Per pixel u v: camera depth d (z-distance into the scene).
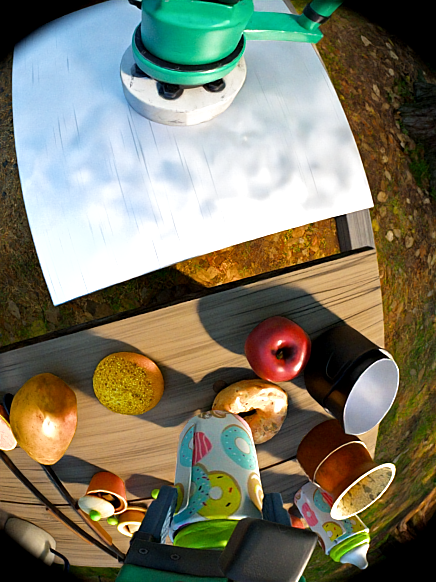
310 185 0.339
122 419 0.308
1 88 0.741
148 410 0.288
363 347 0.269
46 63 0.238
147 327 0.295
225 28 0.142
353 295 0.336
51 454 0.231
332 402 0.263
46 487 0.307
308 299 0.324
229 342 0.315
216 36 0.152
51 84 0.249
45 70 0.241
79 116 0.270
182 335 0.304
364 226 1.087
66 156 0.278
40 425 0.219
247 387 0.301
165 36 0.151
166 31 0.144
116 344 0.292
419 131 1.068
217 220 0.326
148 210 0.310
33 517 0.314
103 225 0.303
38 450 0.220
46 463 0.236
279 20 0.205
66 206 0.290
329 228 1.150
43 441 0.220
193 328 0.304
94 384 0.270
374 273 0.337
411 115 1.043
